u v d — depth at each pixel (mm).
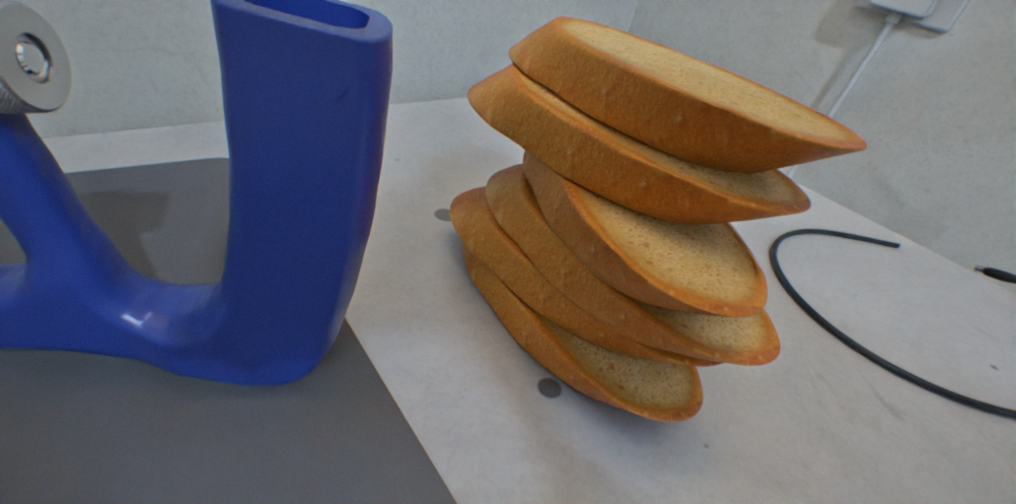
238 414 166
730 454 197
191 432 159
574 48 169
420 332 216
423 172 328
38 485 139
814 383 239
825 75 541
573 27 196
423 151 352
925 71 479
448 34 522
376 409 178
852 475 200
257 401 172
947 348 283
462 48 542
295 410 172
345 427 170
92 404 160
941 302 323
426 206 296
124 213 234
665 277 138
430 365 203
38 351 171
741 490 185
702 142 142
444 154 354
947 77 469
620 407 185
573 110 176
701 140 142
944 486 204
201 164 279
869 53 488
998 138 455
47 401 158
